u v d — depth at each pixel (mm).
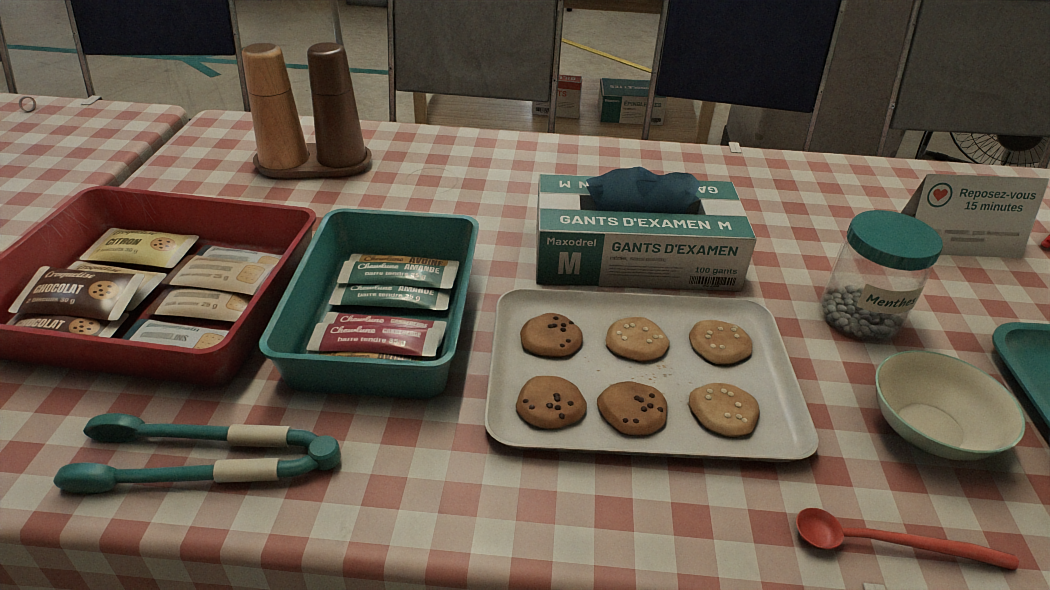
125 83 2982
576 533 556
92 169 969
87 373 670
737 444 628
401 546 541
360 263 782
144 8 1646
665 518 569
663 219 783
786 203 966
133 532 542
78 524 546
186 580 559
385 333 687
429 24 1513
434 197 945
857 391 690
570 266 787
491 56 1529
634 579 527
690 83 1588
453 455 611
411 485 585
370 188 957
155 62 3174
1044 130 1509
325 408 647
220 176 967
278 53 888
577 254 777
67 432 615
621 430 628
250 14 3736
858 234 700
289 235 818
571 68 3303
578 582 524
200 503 564
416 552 538
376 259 799
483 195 953
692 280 798
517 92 1555
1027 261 878
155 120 1093
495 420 635
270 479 572
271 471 568
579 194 820
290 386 654
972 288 829
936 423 654
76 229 800
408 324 714
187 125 1084
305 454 606
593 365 700
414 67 1553
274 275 703
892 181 1027
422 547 541
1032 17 1417
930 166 1068
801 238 899
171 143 1036
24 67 3075
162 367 644
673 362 708
